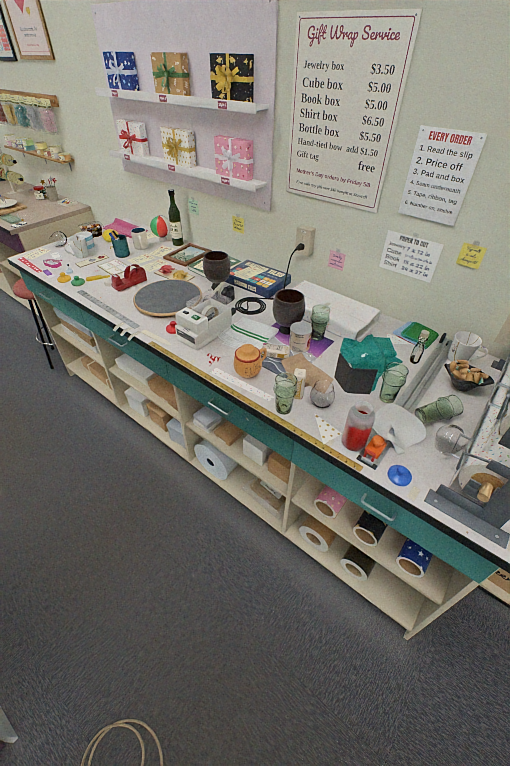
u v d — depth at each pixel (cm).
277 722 129.2
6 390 251.5
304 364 131.2
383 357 133.0
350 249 153.2
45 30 195.7
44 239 248.8
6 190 291.5
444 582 125.2
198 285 176.7
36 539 176.7
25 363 272.4
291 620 152.7
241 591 160.8
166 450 215.8
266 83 137.1
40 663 141.0
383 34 107.8
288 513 155.6
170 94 157.1
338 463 104.6
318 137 136.3
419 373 130.8
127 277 176.6
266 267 181.1
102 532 179.6
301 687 136.5
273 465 152.2
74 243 190.9
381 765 121.1
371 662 142.1
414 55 106.5
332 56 119.3
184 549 174.0
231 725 128.5
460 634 148.9
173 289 167.9
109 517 185.3
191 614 154.1
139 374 193.7
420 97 111.0
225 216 187.4
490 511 87.5
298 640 147.5
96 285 176.4
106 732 126.8
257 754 123.1
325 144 136.1
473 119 105.9
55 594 159.1
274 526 171.5
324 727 128.2
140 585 162.2
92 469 205.9
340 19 112.5
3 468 205.8
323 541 155.0
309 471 122.4
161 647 145.5
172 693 134.9
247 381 127.6
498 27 92.7
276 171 155.6
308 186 149.3
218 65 137.9
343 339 144.2
